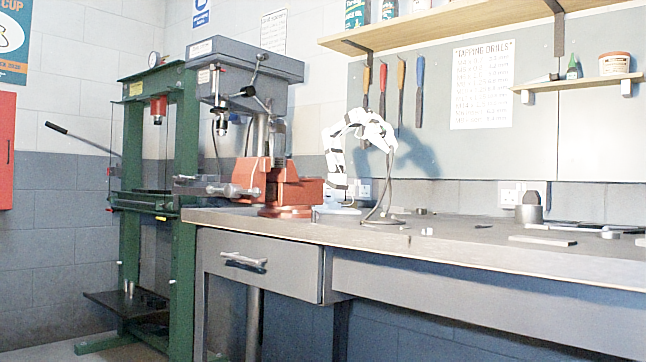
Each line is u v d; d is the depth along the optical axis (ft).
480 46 4.737
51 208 8.195
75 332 8.537
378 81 5.654
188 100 6.971
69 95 8.386
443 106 5.028
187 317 7.031
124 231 8.266
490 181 4.752
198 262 4.304
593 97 3.992
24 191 7.850
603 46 3.941
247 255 3.683
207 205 8.416
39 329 8.055
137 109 8.403
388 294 2.905
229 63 5.334
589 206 4.094
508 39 4.539
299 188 3.710
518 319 2.338
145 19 9.481
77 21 8.447
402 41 5.323
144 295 7.494
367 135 4.029
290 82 6.252
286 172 3.539
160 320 6.937
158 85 7.436
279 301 6.974
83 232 8.637
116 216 9.125
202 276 4.251
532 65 4.371
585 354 4.069
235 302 7.747
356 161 5.862
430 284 2.700
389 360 5.556
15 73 7.679
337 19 6.308
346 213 4.291
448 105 4.987
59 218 8.303
